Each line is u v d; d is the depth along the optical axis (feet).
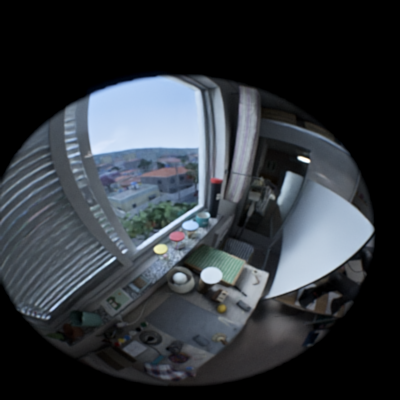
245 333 2.095
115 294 1.229
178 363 0.540
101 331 1.014
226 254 2.332
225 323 1.335
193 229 1.888
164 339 1.117
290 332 1.277
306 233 1.636
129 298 1.203
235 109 0.954
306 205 1.936
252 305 1.570
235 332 1.125
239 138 1.363
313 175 1.724
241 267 2.036
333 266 0.498
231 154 1.944
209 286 1.336
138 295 1.266
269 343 1.251
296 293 1.517
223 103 0.640
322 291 0.855
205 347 0.924
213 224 2.457
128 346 0.841
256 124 0.898
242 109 0.675
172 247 1.983
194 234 1.988
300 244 1.751
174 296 1.937
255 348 1.273
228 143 1.586
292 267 1.628
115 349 1.233
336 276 0.611
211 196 2.229
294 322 1.651
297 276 1.255
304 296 1.271
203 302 1.798
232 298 1.793
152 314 1.589
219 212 3.022
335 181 1.073
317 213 1.309
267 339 1.489
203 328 1.312
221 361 1.059
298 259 1.553
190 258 2.317
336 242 0.590
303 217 2.014
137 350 0.798
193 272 2.395
